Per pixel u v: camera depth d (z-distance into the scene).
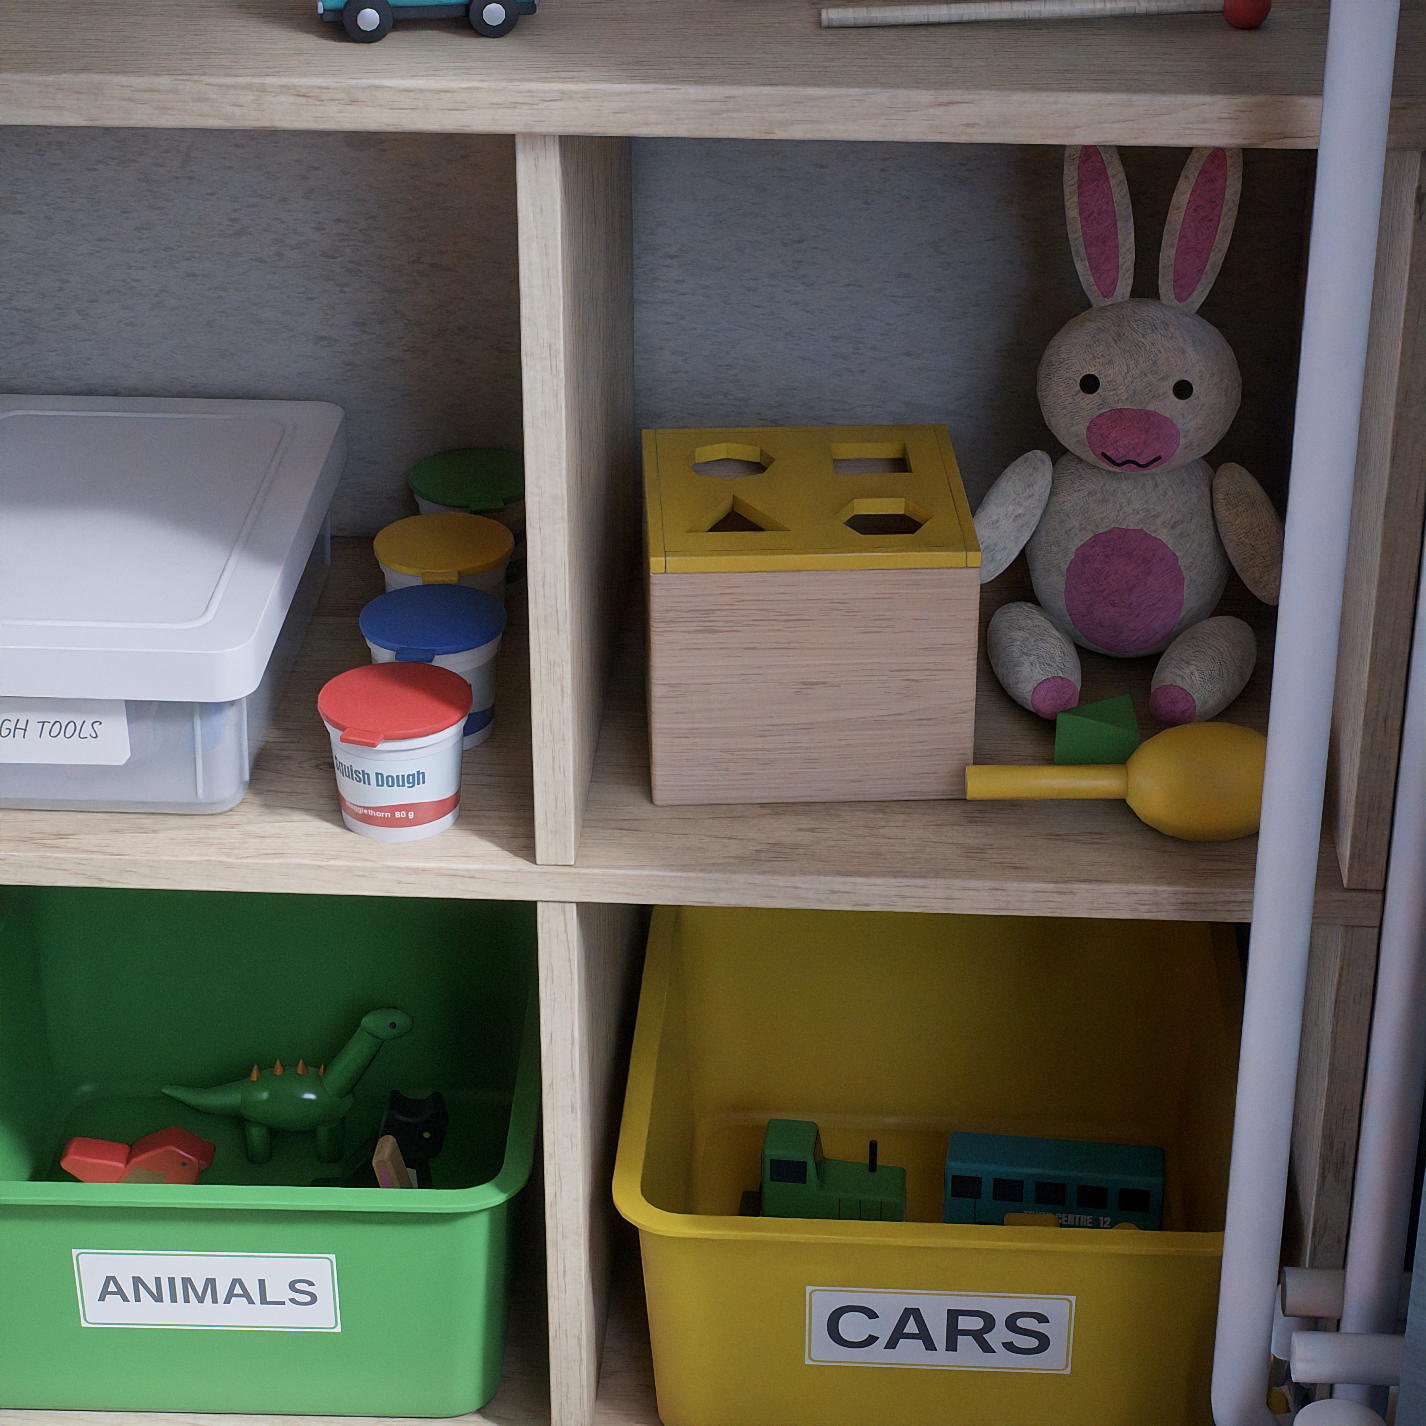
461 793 1.581
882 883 1.512
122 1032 1.951
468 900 1.910
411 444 1.813
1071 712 1.576
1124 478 1.642
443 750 1.526
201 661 1.507
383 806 1.530
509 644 1.721
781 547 1.521
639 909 1.930
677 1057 1.841
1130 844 1.539
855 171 1.728
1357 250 1.249
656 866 1.521
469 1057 1.951
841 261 1.751
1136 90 1.335
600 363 1.580
